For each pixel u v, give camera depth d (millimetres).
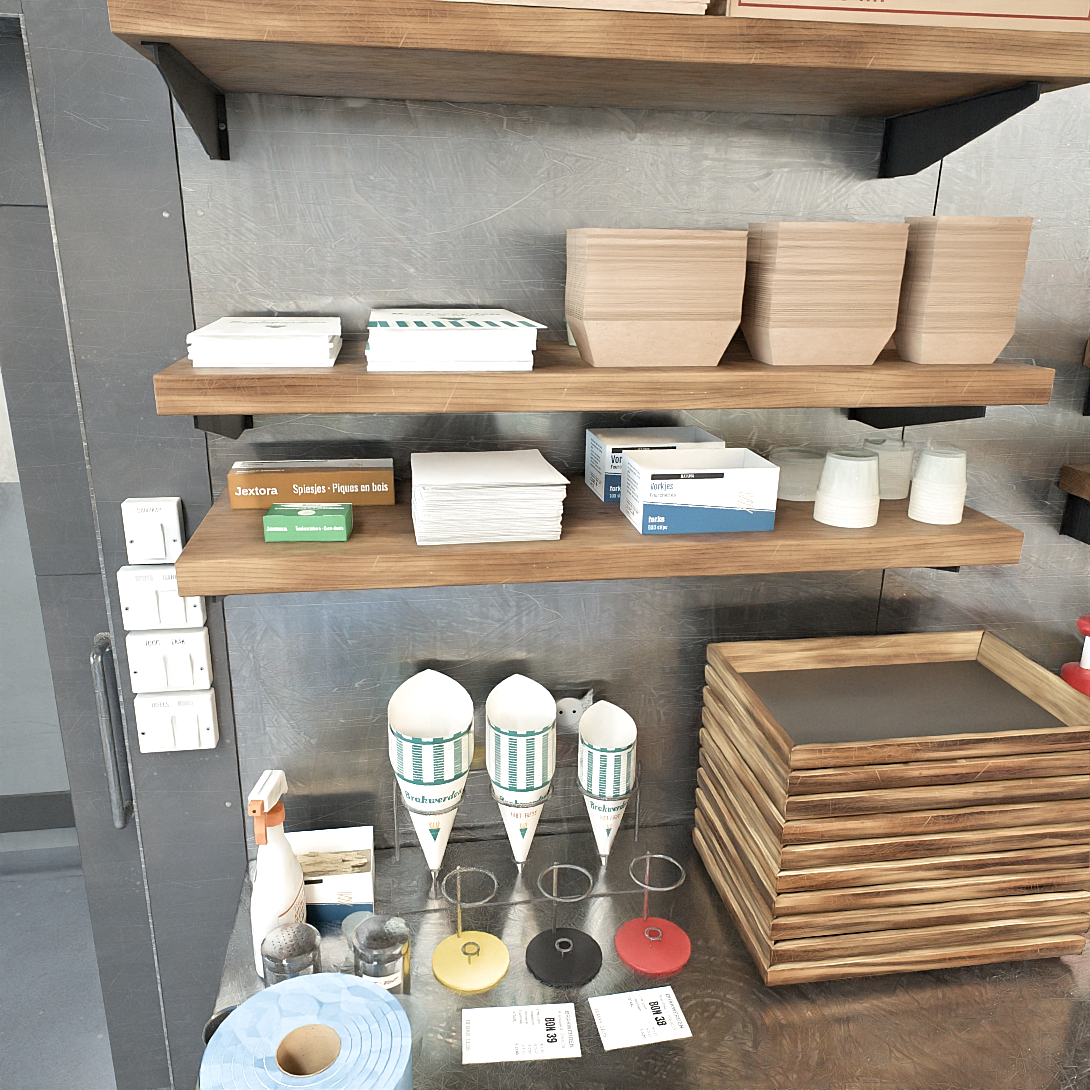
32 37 1079
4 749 2662
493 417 1297
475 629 1393
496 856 1460
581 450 1331
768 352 1046
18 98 1210
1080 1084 1090
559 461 1332
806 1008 1187
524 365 977
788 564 1069
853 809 1131
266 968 1142
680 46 882
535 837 1515
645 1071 1093
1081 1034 1158
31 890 2732
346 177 1174
